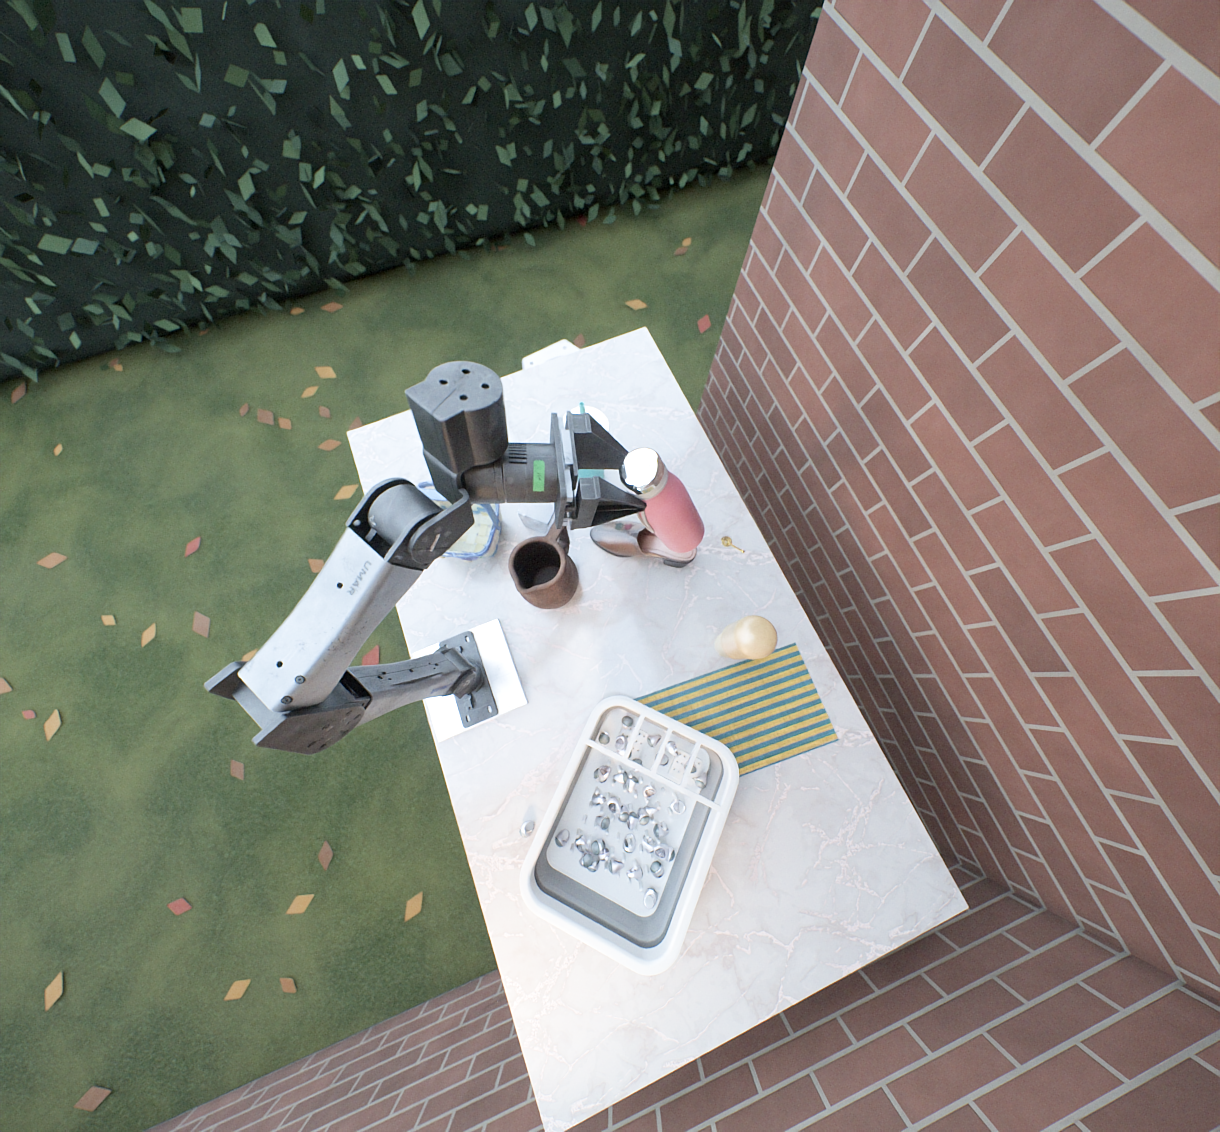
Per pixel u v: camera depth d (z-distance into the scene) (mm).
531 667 798
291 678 326
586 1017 651
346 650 343
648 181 2112
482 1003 1197
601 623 820
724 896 693
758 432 1175
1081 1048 582
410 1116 914
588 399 962
